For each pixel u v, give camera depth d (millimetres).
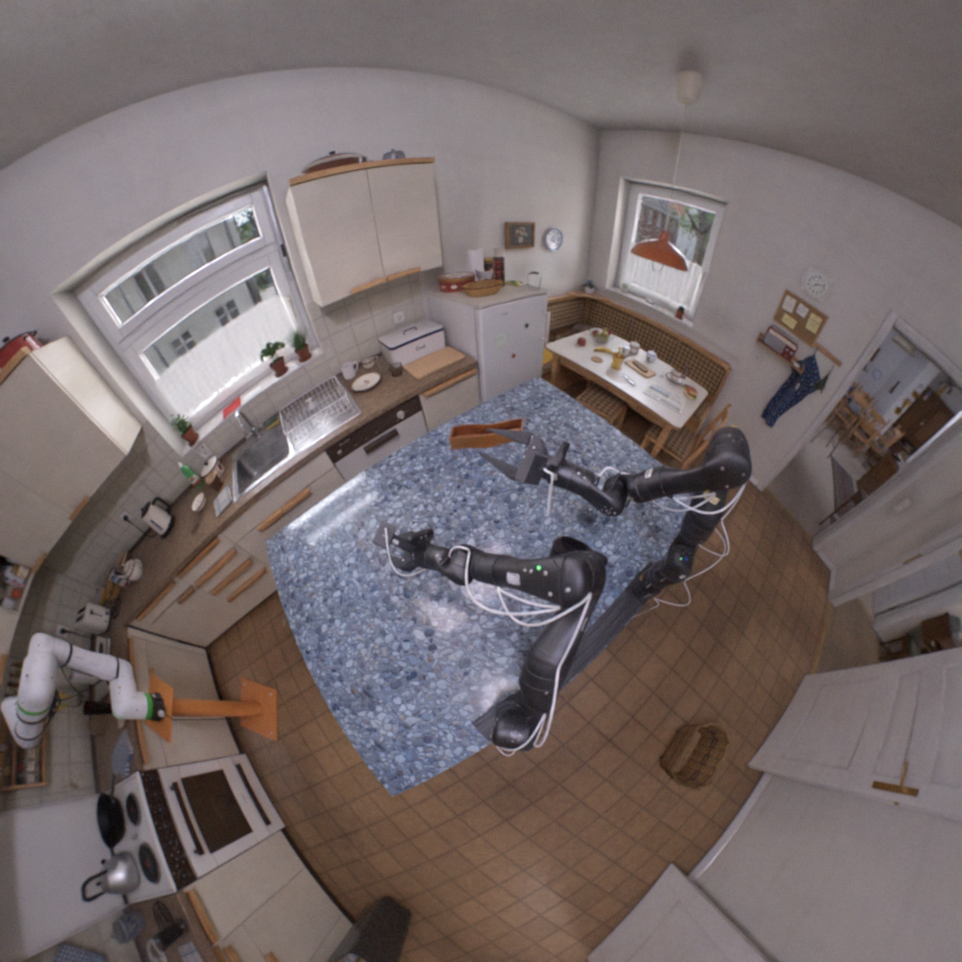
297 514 1377
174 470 966
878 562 850
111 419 433
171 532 923
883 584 752
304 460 1205
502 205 1320
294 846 493
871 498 968
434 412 1668
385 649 879
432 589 1018
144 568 763
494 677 834
